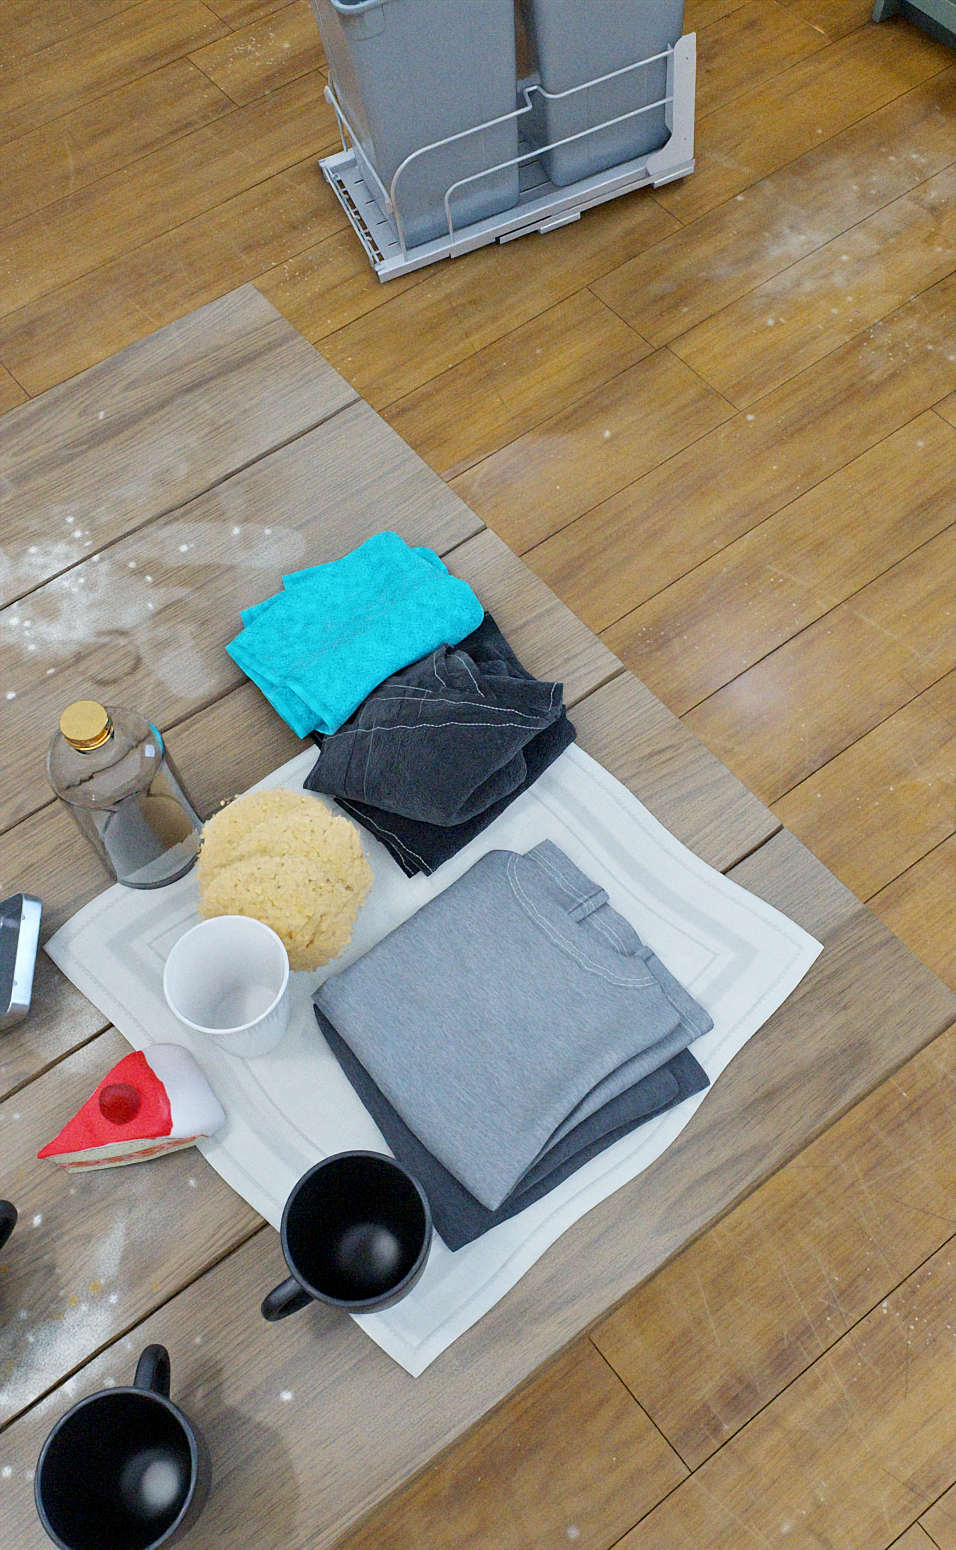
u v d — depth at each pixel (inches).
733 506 88.28
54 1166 38.99
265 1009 40.74
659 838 43.17
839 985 41.01
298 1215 34.99
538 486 89.26
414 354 94.40
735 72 106.42
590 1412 64.87
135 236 99.61
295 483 49.72
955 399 91.84
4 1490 35.40
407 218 95.64
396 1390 36.29
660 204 100.34
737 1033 40.34
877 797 78.89
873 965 41.28
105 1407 33.18
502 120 90.55
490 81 88.91
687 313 95.66
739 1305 66.86
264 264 98.27
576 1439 64.38
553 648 46.45
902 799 78.81
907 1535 62.47
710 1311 66.76
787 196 100.47
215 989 40.18
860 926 41.83
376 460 50.15
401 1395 36.23
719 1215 38.19
